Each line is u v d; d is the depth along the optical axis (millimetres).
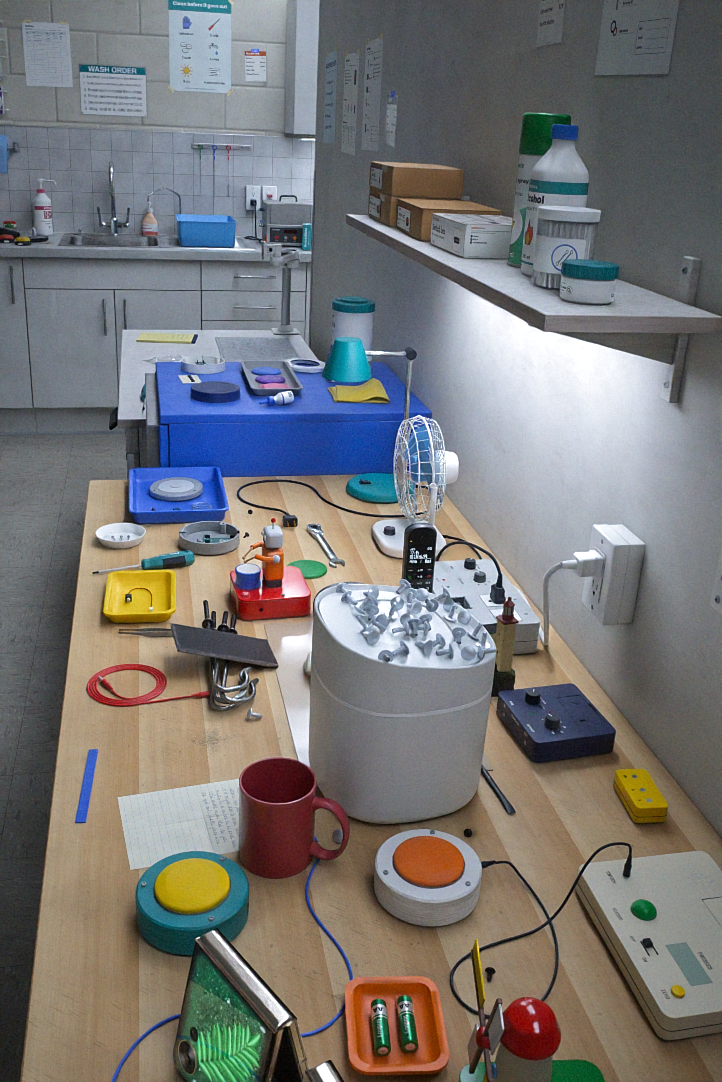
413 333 2370
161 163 4991
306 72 4676
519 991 923
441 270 1387
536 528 1661
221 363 2477
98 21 4700
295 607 1585
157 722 1302
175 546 1829
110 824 1112
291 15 4713
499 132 1762
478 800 1184
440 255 1454
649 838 1134
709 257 1126
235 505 2034
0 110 4692
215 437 2156
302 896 1024
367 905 1017
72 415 4881
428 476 1788
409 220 1671
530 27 1606
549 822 1153
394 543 1835
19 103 4766
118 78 4807
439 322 2160
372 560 1814
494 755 1271
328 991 913
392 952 960
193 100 4917
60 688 2774
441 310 2143
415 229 1639
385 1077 832
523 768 1248
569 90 1471
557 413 1560
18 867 2114
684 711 1214
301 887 1036
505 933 990
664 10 1197
